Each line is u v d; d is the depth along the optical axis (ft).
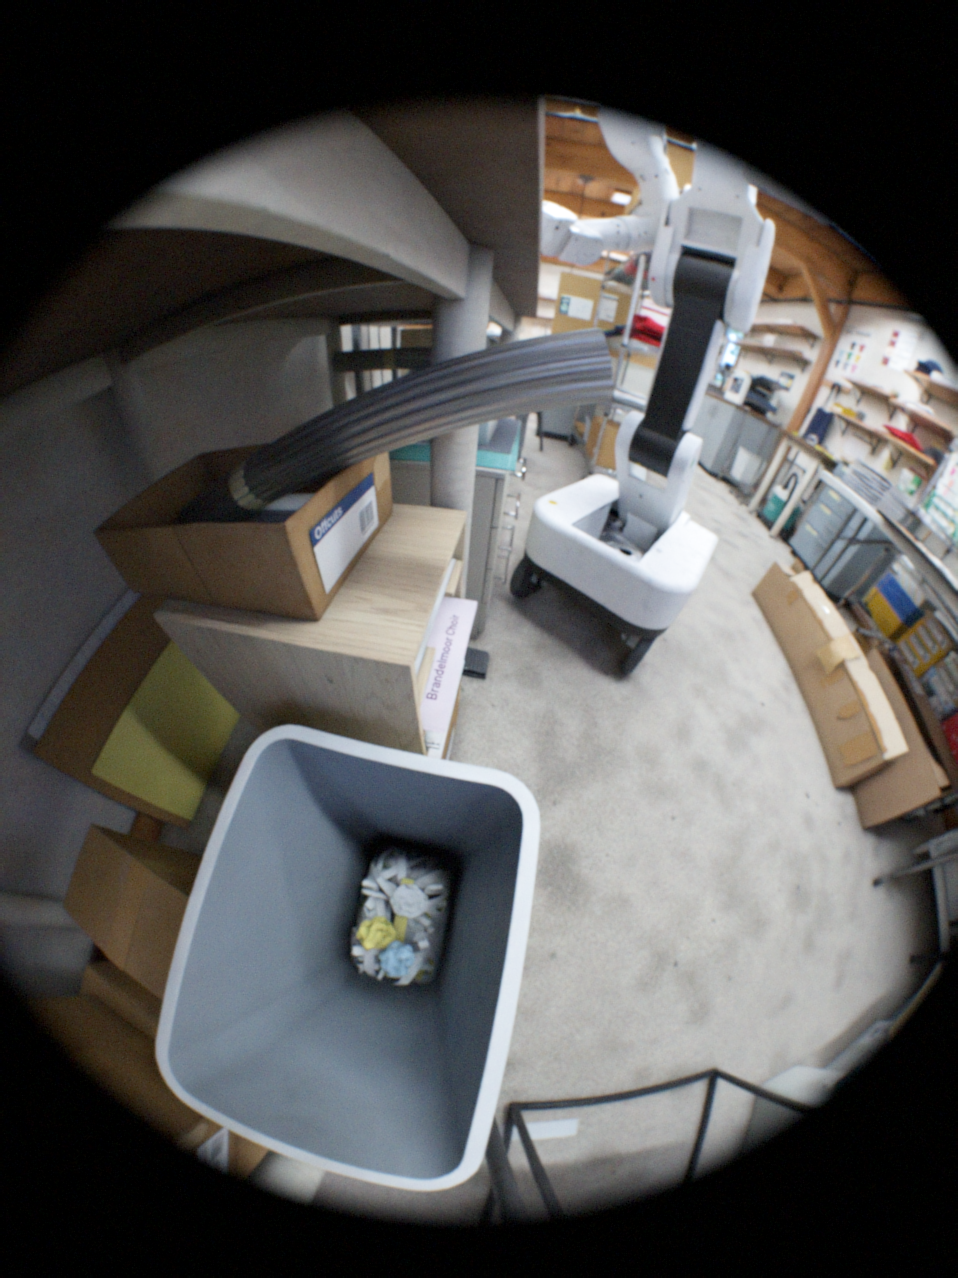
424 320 2.300
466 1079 0.472
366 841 1.871
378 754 0.916
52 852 0.875
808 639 3.184
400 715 1.040
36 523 0.763
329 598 0.897
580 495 3.016
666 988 1.467
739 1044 1.012
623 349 3.554
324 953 1.267
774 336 5.156
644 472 2.871
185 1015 0.391
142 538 0.676
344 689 0.970
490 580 2.721
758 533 6.377
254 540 0.654
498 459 2.088
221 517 0.927
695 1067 0.981
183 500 1.047
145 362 0.889
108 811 1.404
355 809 1.492
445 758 2.150
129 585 0.875
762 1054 0.874
